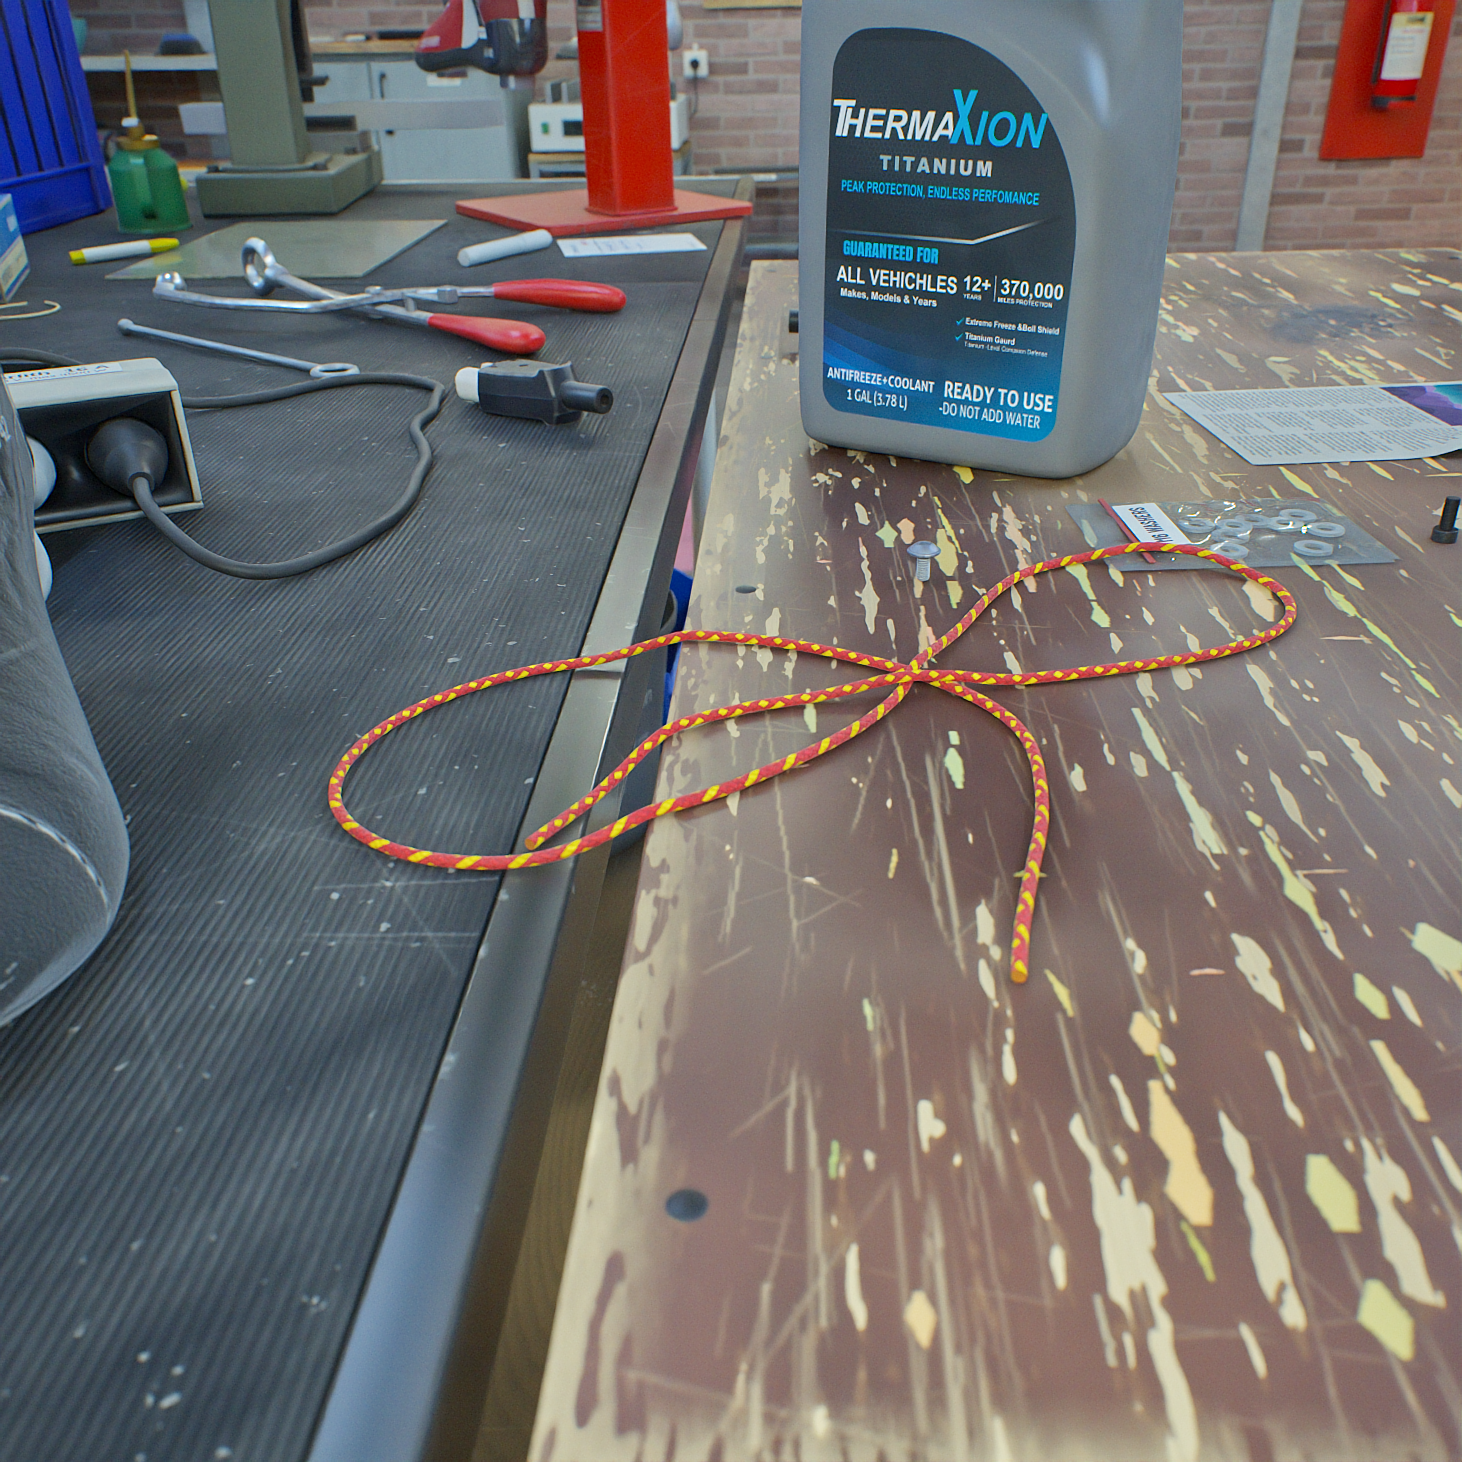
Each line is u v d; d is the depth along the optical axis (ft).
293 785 1.507
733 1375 0.813
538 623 1.890
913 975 1.140
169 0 16.916
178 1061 1.115
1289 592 1.846
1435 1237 0.893
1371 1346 0.823
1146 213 2.103
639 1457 0.769
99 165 5.784
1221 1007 1.097
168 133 17.627
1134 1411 0.788
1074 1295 0.858
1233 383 2.829
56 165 5.508
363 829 1.398
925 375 2.283
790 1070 1.042
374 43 15.316
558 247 4.817
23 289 4.252
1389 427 2.511
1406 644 1.693
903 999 1.113
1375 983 1.120
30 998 1.136
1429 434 2.462
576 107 15.673
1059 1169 0.949
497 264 4.525
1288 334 3.204
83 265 4.638
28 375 2.306
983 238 2.136
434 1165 1.010
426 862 1.355
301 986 1.196
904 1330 0.838
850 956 1.164
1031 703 1.574
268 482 2.480
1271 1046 1.056
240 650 1.829
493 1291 0.996
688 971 1.151
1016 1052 1.055
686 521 9.914
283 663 1.790
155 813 1.461
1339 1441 0.771
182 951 1.245
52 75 5.485
